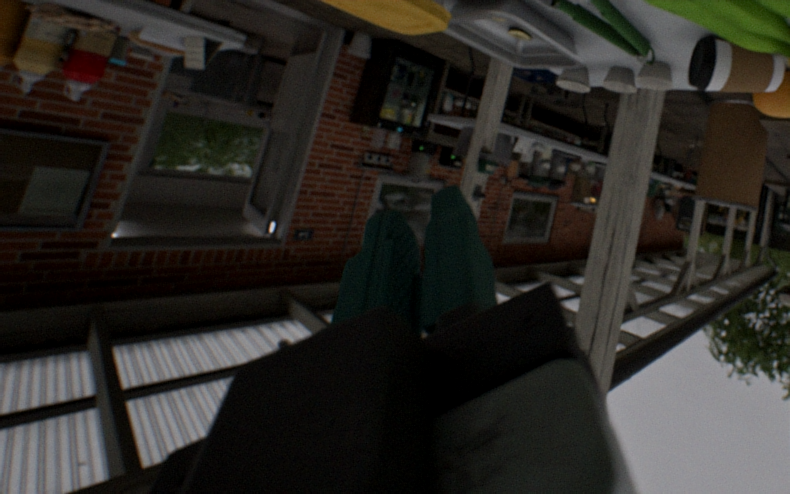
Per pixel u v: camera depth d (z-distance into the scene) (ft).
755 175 10.510
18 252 7.136
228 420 0.205
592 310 3.267
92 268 7.937
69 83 4.227
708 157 10.937
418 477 0.207
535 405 0.246
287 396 0.210
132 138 8.241
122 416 4.734
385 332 0.238
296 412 0.202
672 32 1.548
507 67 7.027
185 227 15.178
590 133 22.830
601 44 1.845
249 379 0.224
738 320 78.586
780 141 15.130
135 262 8.455
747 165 10.420
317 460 0.180
